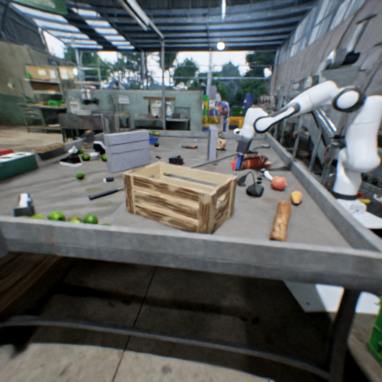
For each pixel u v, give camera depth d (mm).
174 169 1042
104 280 1569
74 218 848
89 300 1414
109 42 13151
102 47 14143
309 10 9158
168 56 20613
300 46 9437
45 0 5677
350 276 662
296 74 8948
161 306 1380
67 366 1097
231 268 712
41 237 775
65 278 1581
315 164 4533
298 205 1082
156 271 1656
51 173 1465
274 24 10030
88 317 1306
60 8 5666
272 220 942
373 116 1147
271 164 1710
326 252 643
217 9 8875
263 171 1426
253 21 9992
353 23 5968
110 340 1186
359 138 1188
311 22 8622
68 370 1084
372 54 2357
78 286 1516
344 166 1310
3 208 1003
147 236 712
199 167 1665
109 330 1054
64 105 7109
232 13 9307
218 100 14991
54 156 1879
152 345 1164
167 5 8992
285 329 1261
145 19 1994
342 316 825
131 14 1752
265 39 11605
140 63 25817
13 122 9259
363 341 1262
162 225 888
